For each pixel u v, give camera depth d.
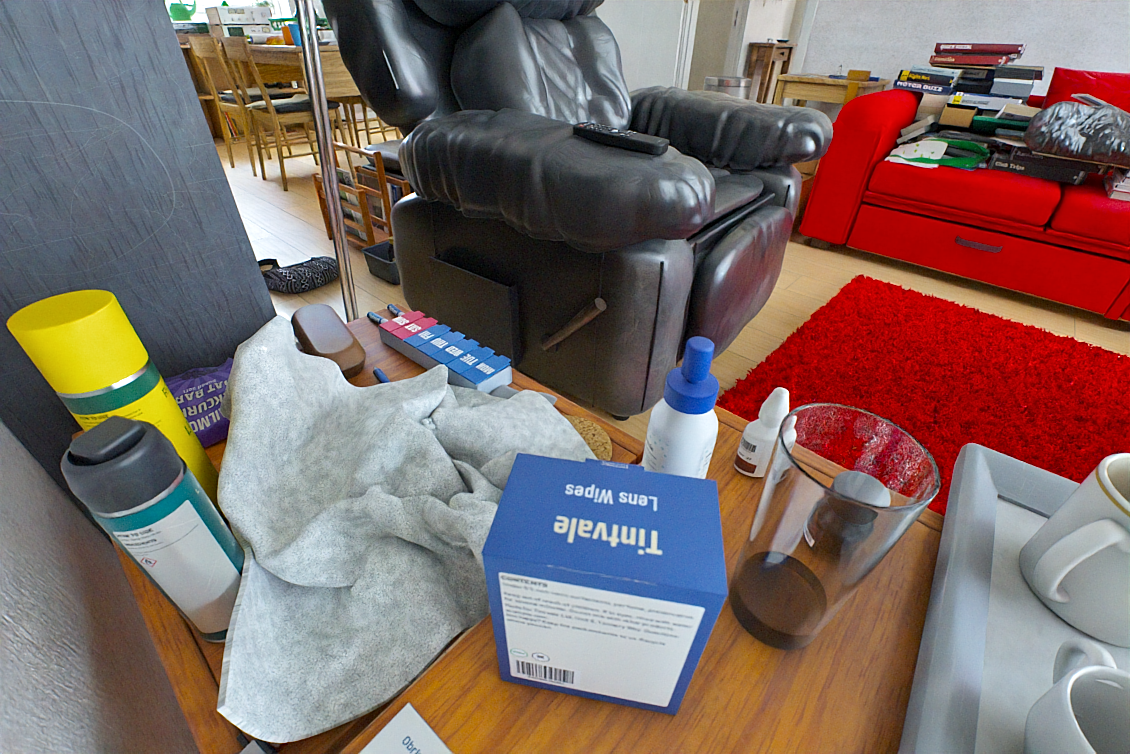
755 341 1.553
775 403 0.373
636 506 0.226
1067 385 1.334
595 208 0.830
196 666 0.309
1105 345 1.580
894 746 0.256
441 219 1.197
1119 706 0.231
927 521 0.379
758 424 0.393
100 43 0.407
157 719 0.395
